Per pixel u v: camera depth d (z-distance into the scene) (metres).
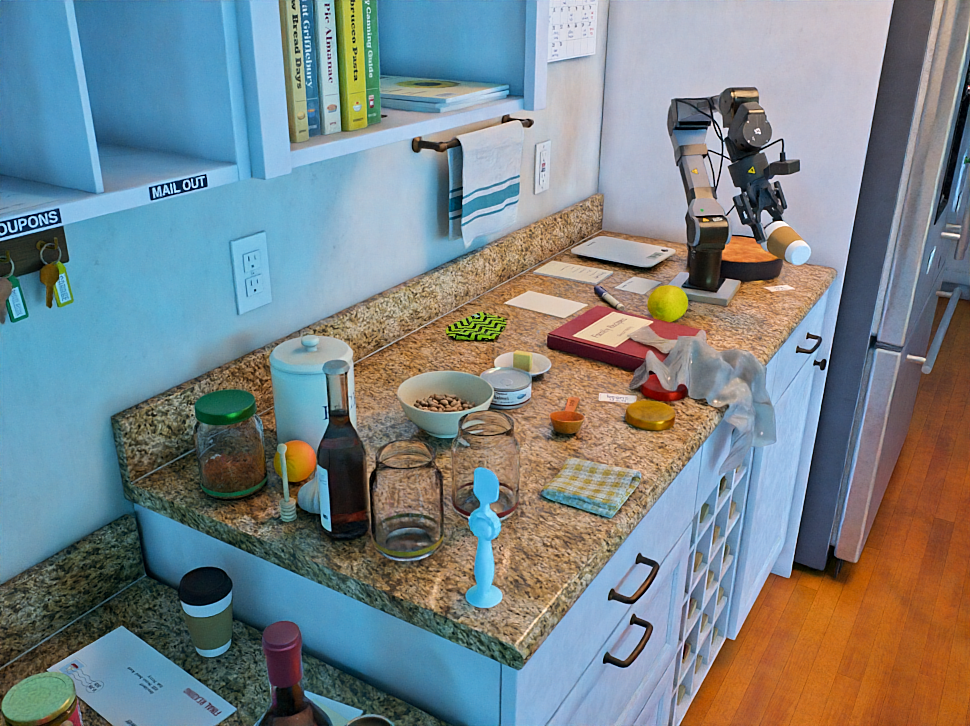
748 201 1.739
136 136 0.986
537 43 1.350
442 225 1.823
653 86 2.261
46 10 0.747
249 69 0.893
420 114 1.231
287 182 1.416
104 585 1.251
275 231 1.417
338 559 1.097
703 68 2.182
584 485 1.241
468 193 1.739
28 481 1.137
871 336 2.267
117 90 0.976
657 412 1.435
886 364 2.238
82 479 1.207
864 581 2.534
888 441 2.449
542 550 1.118
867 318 2.223
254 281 1.393
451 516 1.185
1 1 0.773
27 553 1.159
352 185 1.553
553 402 1.496
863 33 1.977
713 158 2.244
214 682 1.118
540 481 1.267
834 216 2.141
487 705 1.035
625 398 1.511
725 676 2.190
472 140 1.720
